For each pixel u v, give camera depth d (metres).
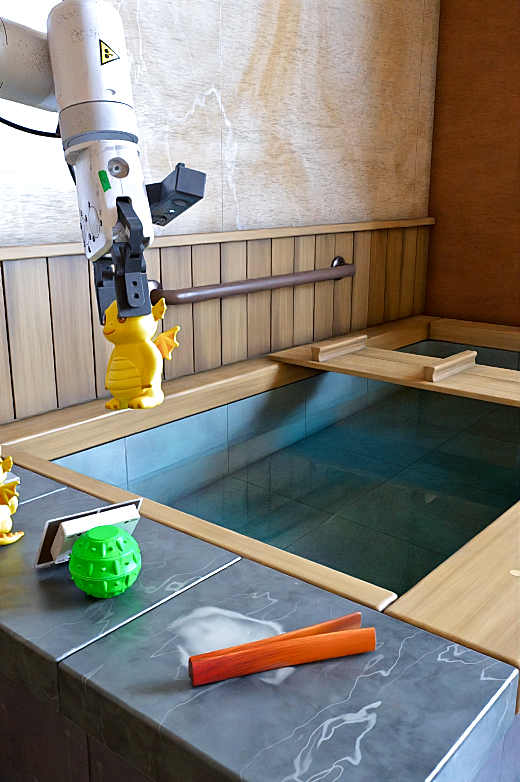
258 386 1.792
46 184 1.371
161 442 1.572
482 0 2.242
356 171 2.130
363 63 2.066
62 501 1.046
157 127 1.547
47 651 0.712
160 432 1.565
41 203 1.370
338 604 0.793
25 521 0.984
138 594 0.811
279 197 1.887
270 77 1.786
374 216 2.243
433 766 0.573
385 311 2.365
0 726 0.827
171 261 1.625
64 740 0.742
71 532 0.811
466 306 2.473
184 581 0.838
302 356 1.859
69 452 1.391
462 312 2.486
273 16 1.758
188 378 1.703
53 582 0.835
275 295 1.923
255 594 0.812
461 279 2.464
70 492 1.076
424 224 2.426
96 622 0.759
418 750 0.589
